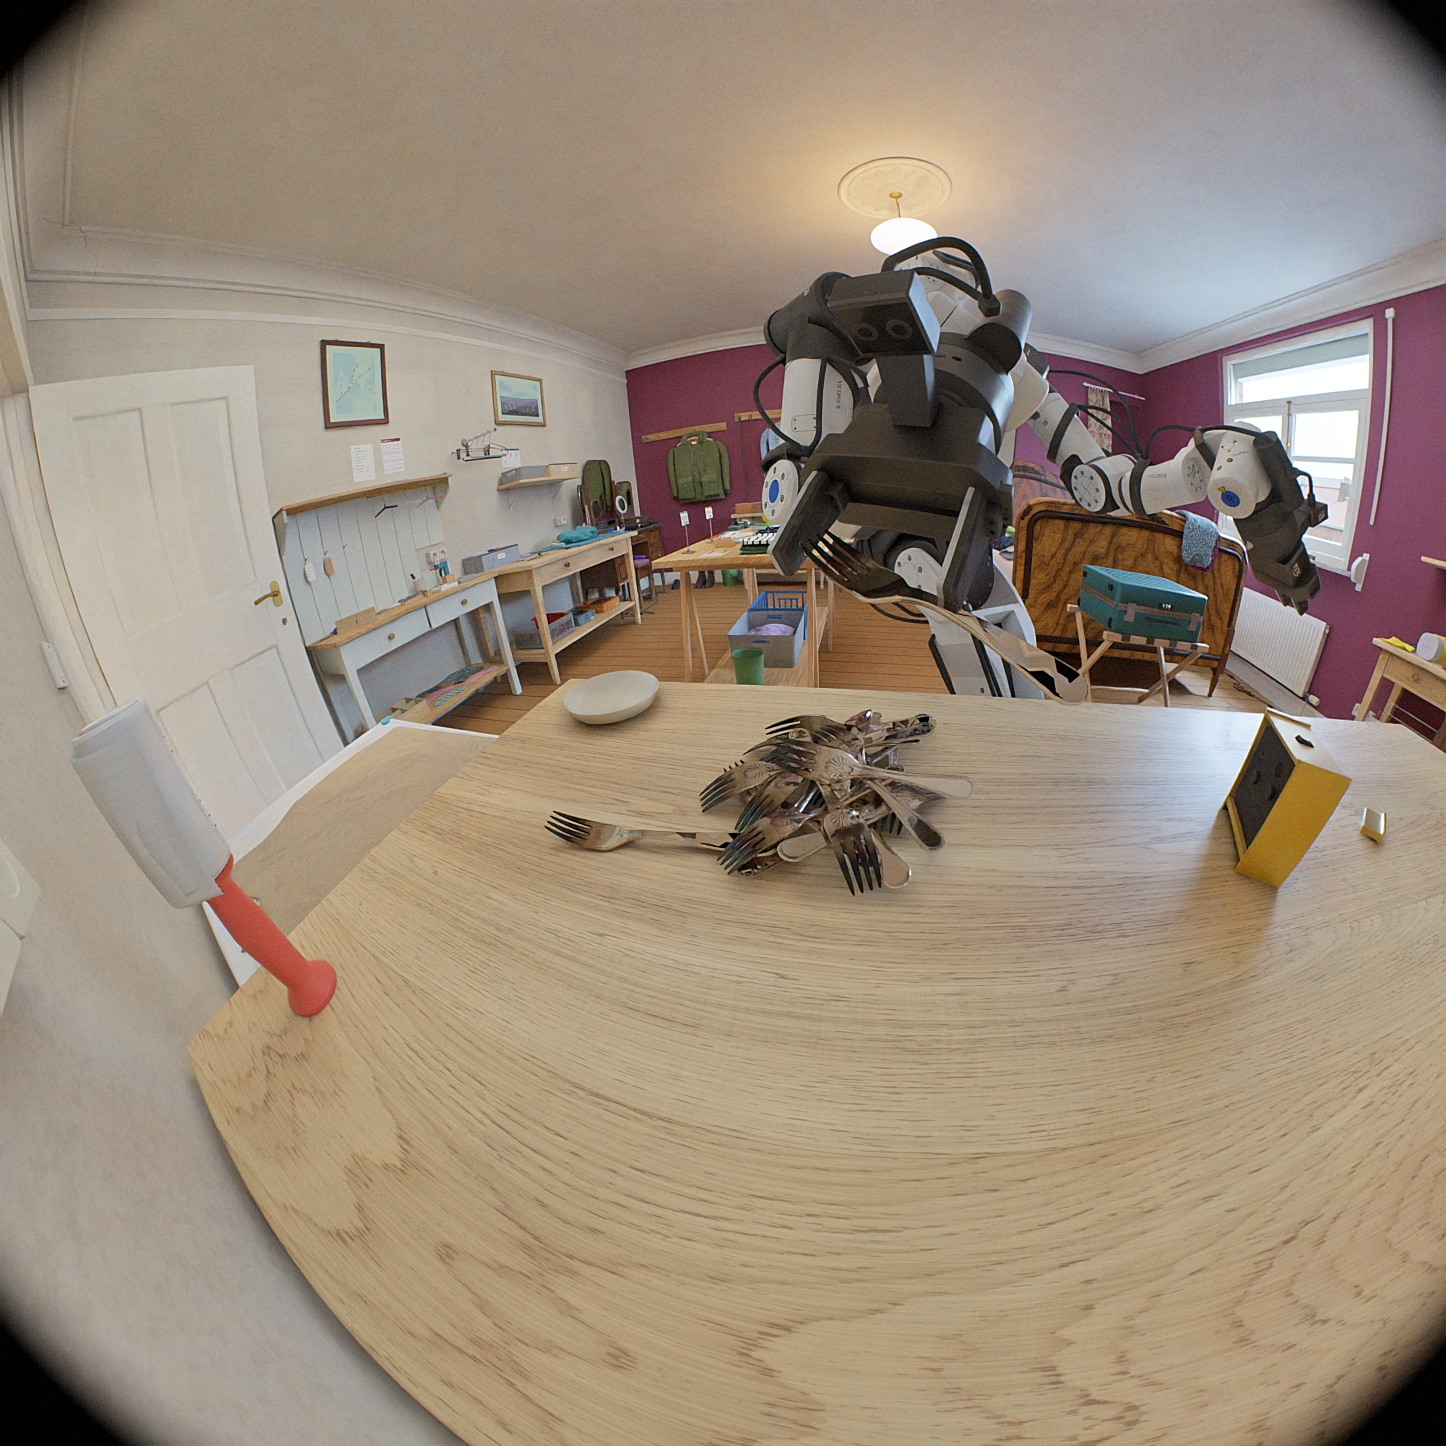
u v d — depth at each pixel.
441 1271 0.050
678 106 0.600
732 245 1.735
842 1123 0.128
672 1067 0.162
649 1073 0.158
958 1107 0.122
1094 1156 0.076
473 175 0.711
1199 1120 0.062
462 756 0.733
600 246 1.556
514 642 2.850
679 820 0.333
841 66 0.401
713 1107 0.142
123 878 0.149
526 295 1.920
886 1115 0.128
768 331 0.471
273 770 1.103
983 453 0.164
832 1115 0.133
